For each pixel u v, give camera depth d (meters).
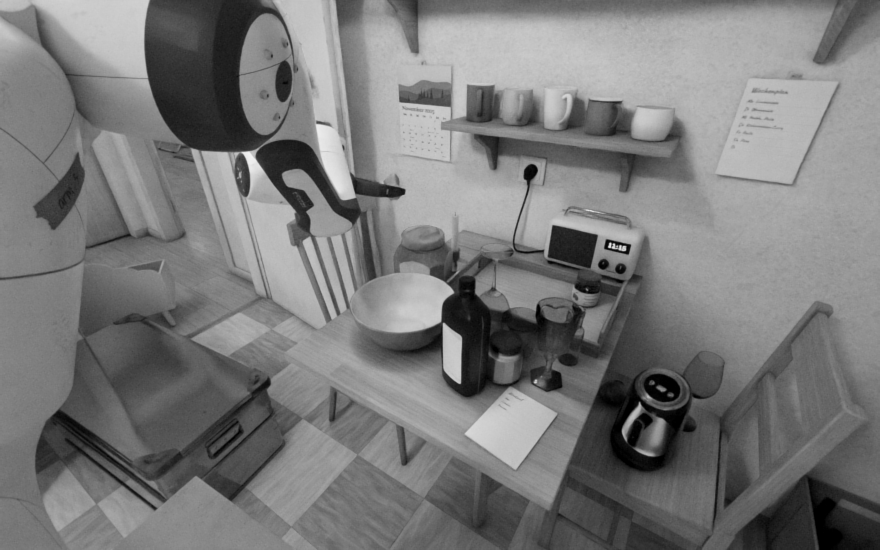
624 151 0.905
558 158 1.161
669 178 1.029
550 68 1.069
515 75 1.126
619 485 0.920
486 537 1.238
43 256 0.176
